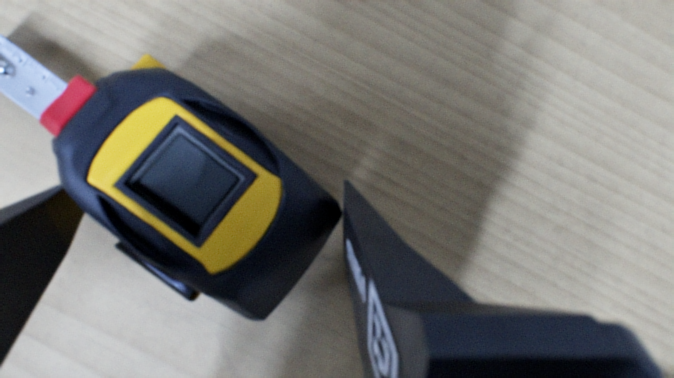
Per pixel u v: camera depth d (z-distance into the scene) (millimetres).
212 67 179
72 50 173
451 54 193
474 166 187
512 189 187
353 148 181
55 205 115
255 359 165
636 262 190
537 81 196
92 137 104
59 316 159
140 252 102
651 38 207
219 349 164
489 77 193
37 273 110
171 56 177
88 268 162
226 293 105
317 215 114
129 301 162
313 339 169
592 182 192
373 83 186
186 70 177
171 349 162
